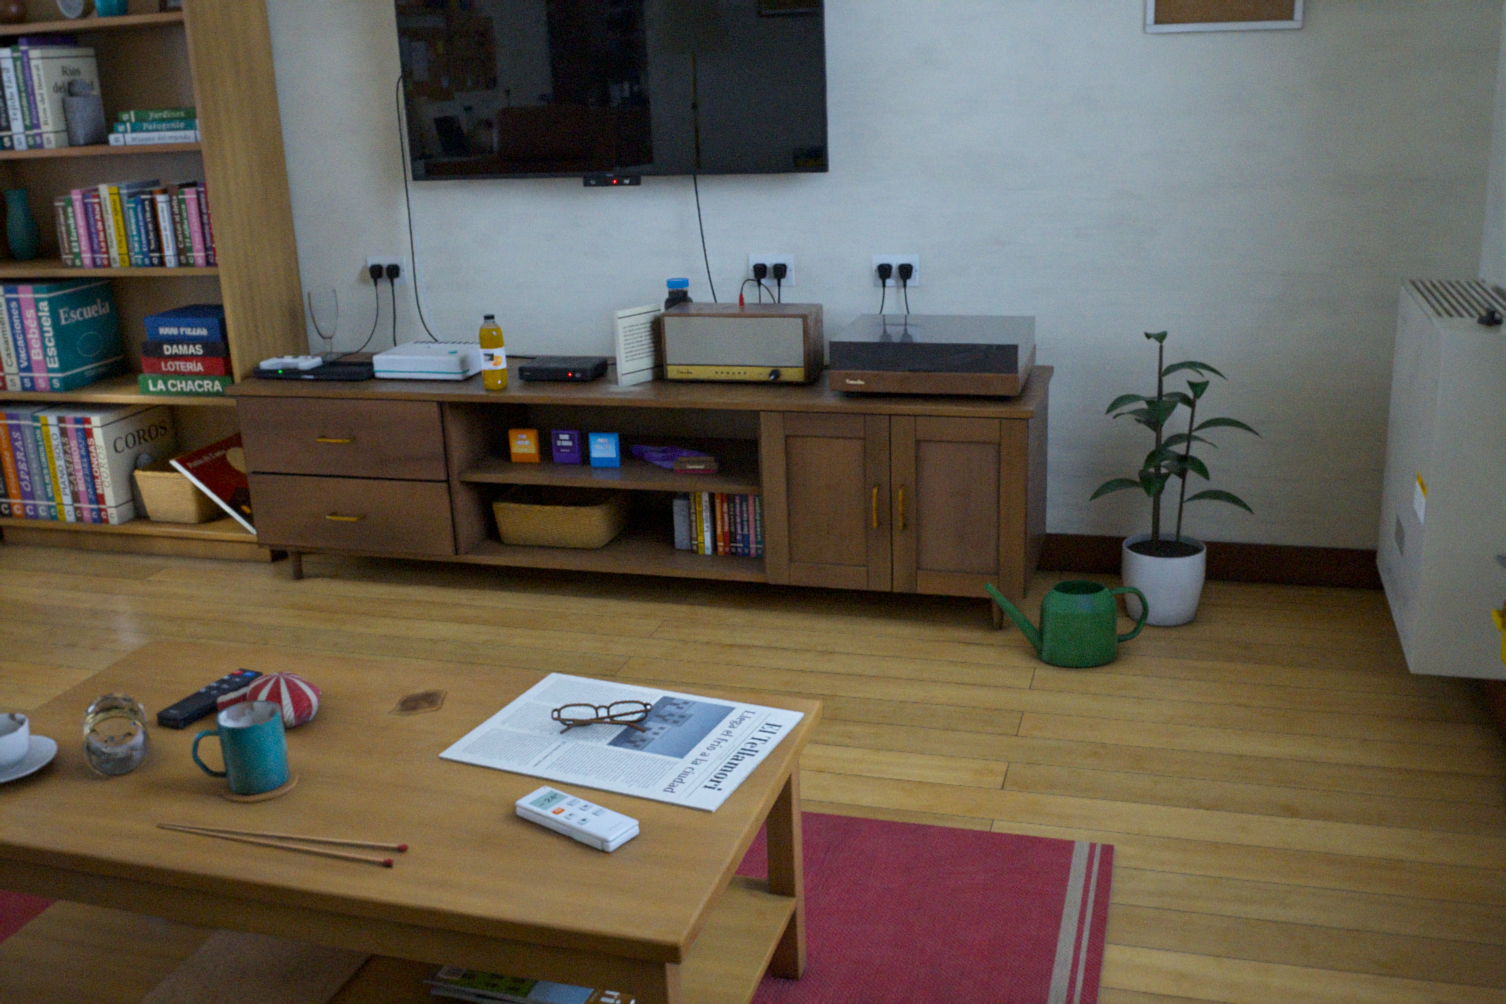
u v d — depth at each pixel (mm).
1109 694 2972
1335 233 3253
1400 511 2924
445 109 3669
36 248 4134
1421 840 2378
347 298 4037
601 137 3574
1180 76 3248
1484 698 2870
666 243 3720
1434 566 2626
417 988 1874
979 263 3506
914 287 3570
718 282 3711
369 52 3795
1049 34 3302
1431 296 2855
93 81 3923
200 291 4137
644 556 3550
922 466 3190
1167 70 3252
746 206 3630
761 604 3540
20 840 1718
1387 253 3234
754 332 3361
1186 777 2624
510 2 3536
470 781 1824
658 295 3769
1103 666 3106
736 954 1920
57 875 1767
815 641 3305
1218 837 2421
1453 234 3182
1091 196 3384
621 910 1534
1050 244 3444
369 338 3989
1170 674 3051
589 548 3613
